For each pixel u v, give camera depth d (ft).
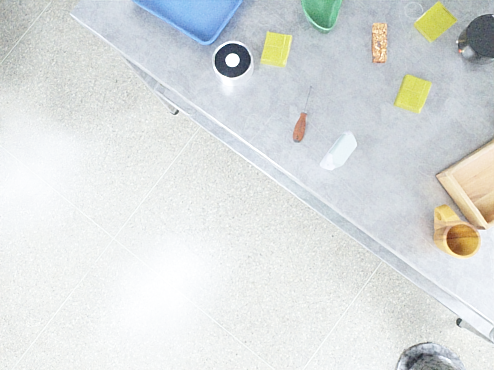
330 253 5.514
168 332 5.556
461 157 2.725
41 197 5.947
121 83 6.070
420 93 2.748
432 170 2.730
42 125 6.088
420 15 2.871
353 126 2.810
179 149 5.869
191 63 2.965
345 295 5.429
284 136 2.841
